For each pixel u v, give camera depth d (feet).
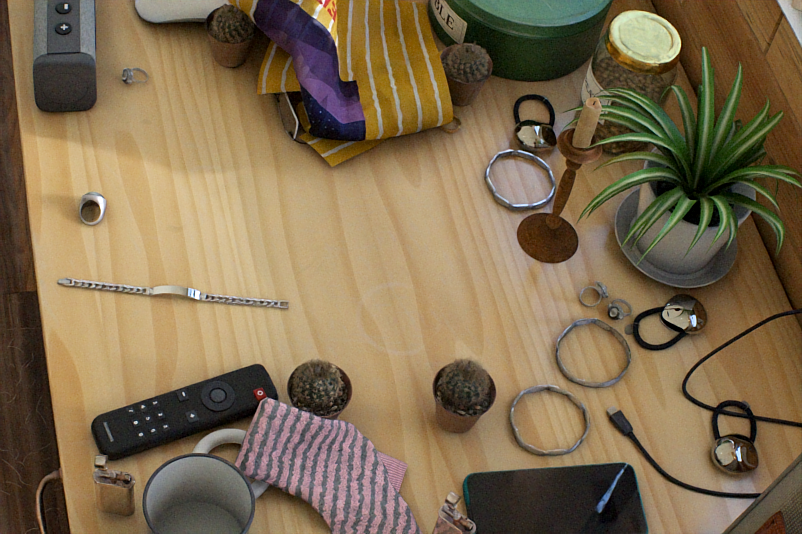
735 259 4.613
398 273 4.471
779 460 4.261
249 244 4.460
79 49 4.506
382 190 4.649
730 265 4.594
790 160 4.521
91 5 4.655
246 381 4.123
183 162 4.609
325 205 4.584
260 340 4.267
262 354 4.241
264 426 3.925
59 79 4.529
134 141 4.632
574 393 4.305
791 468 3.426
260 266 4.418
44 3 4.611
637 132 4.340
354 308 4.376
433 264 4.508
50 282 4.283
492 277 4.510
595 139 4.264
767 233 4.726
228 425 4.091
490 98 4.940
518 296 4.482
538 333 4.412
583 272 4.568
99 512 3.880
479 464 4.126
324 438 3.999
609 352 4.406
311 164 4.672
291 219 4.535
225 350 4.232
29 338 6.435
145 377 4.143
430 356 4.314
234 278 4.381
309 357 4.257
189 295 4.296
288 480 3.948
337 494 3.940
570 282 4.539
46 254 4.338
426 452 4.127
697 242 4.396
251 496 3.686
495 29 4.832
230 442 4.043
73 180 4.511
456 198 4.670
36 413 6.224
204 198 4.538
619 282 4.564
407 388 4.240
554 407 4.268
